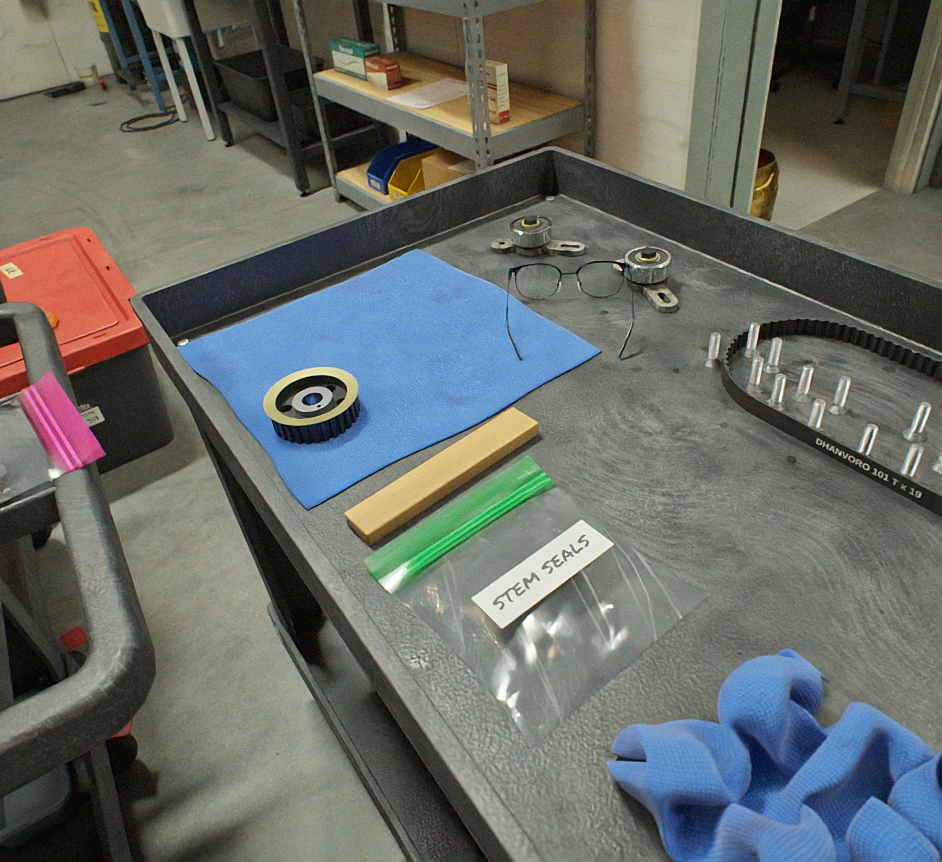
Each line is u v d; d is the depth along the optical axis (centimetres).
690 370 76.8
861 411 69.2
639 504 63.1
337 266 101.1
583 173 108.2
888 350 74.6
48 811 101.9
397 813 103.4
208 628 153.3
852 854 39.8
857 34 308.7
